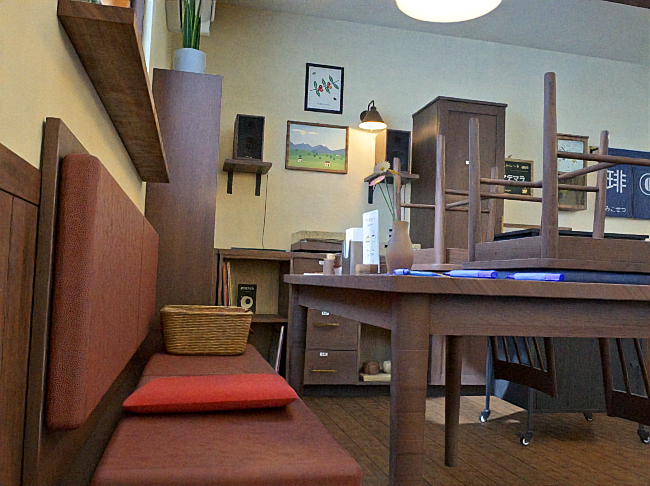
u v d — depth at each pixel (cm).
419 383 102.2
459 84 412.2
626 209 432.3
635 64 447.1
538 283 105.2
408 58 404.4
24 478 71.1
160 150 161.1
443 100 360.5
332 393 344.6
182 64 248.6
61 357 73.3
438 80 408.7
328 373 337.6
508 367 211.5
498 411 320.1
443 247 175.4
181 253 235.1
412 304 102.6
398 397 101.9
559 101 430.0
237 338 187.8
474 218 155.1
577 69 435.0
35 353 72.1
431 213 362.3
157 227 233.5
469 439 259.5
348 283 126.6
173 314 182.6
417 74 405.3
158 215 233.8
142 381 137.6
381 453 233.3
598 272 122.4
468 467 219.3
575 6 361.2
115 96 112.9
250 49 379.6
